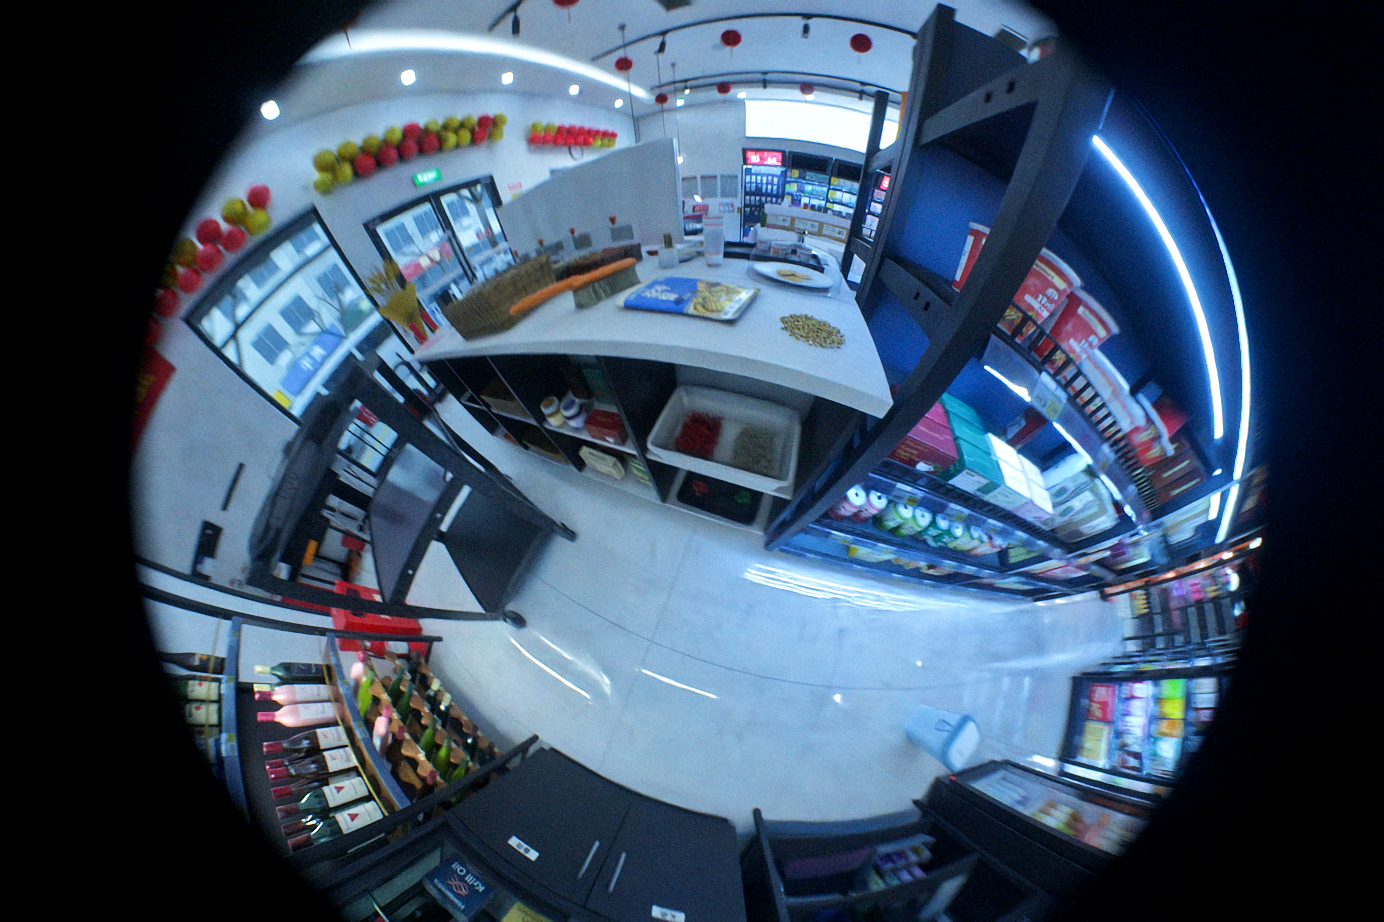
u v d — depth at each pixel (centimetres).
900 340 40.5
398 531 36.3
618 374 44.7
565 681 70.0
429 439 34.3
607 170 50.7
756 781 45.2
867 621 77.7
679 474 107.2
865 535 55.8
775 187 263.3
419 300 112.1
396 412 24.5
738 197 316.5
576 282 31.9
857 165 150.1
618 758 52.2
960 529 41.9
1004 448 25.9
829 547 83.6
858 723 53.5
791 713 61.9
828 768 43.7
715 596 90.2
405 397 50.0
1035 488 20.4
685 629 83.8
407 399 51.2
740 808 37.1
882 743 44.5
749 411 69.5
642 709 65.9
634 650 79.3
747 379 64.9
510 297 33.9
